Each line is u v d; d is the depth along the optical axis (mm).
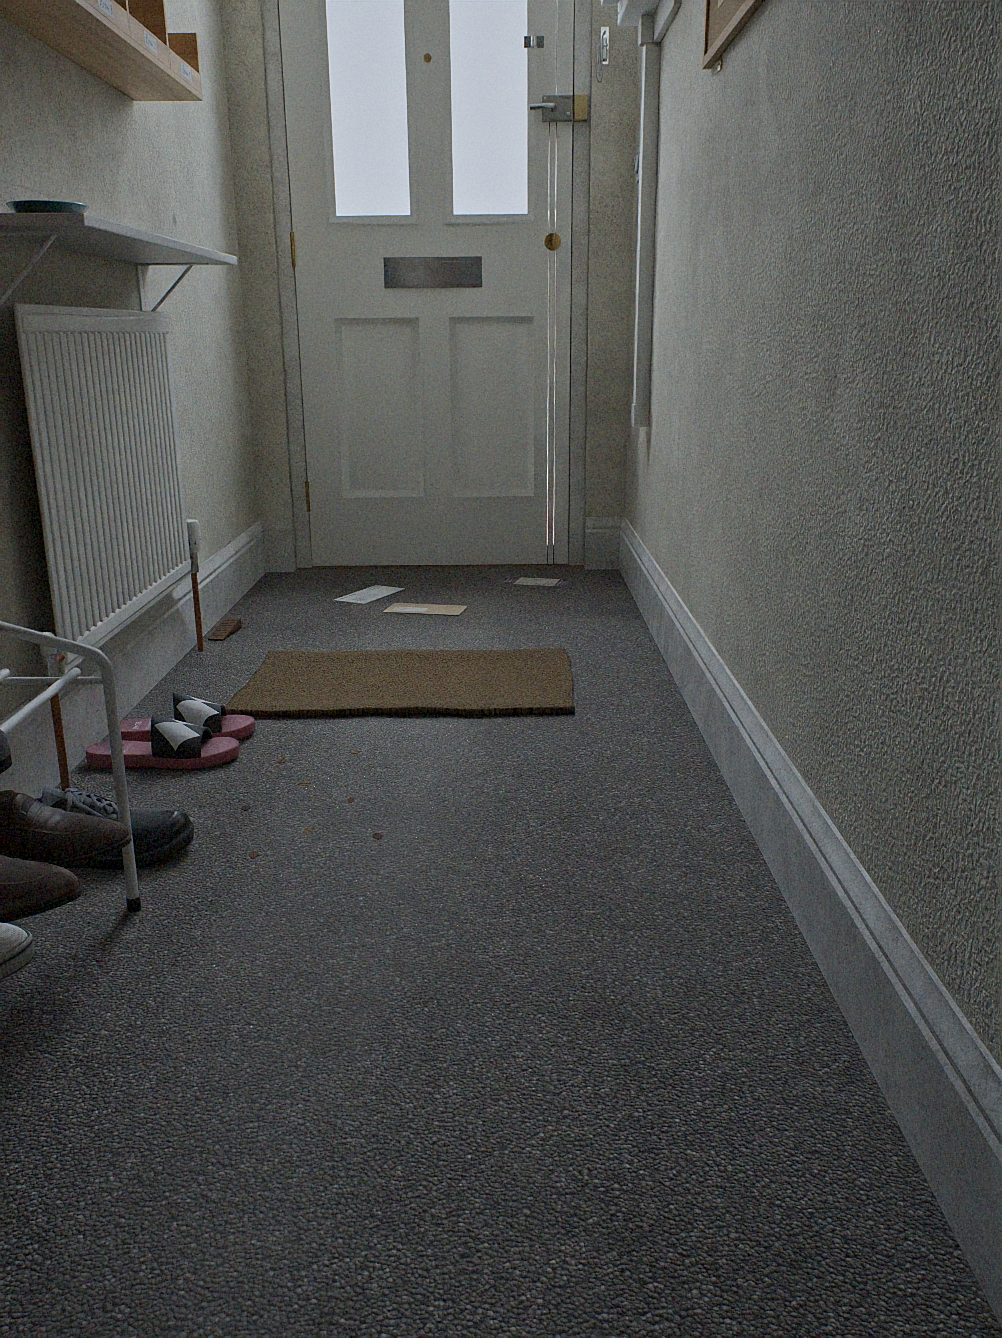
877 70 1181
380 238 3400
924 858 1061
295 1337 867
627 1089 1141
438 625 2957
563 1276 919
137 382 2254
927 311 1044
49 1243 960
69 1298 905
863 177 1226
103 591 2060
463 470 3611
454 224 3386
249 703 2297
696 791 1874
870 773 1213
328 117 3313
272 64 3267
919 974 1054
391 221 3381
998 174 896
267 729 2191
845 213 1290
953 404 985
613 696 2366
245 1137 1080
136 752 2006
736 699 1853
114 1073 1176
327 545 3672
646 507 3070
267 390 3497
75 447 1924
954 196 982
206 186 3022
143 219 2486
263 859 1649
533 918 1474
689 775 1942
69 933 1452
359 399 3544
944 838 1012
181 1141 1076
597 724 2198
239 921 1476
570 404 3537
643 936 1428
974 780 947
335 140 3341
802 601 1481
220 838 1719
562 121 3296
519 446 3585
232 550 3213
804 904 1419
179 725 2009
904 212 1103
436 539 3663
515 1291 905
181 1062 1192
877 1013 1146
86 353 1980
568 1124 1092
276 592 3357
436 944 1414
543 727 2185
